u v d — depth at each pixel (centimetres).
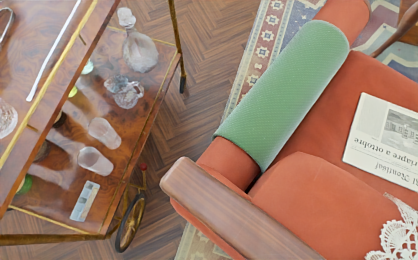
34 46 53.3
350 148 81.4
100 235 87.5
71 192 94.5
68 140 100.4
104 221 88.3
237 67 142.3
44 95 49.9
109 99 105.9
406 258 32.4
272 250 31.1
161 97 106.4
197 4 155.0
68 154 98.8
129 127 102.3
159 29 149.3
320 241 34.3
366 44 147.1
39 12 55.9
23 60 52.2
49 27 54.7
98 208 92.9
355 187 36.0
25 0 56.8
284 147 86.0
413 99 88.3
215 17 152.3
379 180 79.4
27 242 52.7
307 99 70.7
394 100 87.9
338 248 34.0
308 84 70.4
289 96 68.4
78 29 50.2
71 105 104.9
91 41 53.8
